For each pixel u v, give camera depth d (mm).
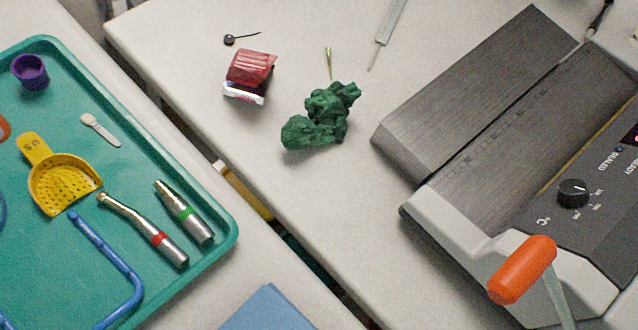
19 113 595
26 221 550
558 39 711
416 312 581
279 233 1236
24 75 598
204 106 640
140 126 593
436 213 572
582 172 554
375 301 579
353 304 1194
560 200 526
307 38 705
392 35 729
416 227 597
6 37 634
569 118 661
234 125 636
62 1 1696
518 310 547
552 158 633
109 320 505
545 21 720
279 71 677
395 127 615
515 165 621
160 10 685
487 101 651
